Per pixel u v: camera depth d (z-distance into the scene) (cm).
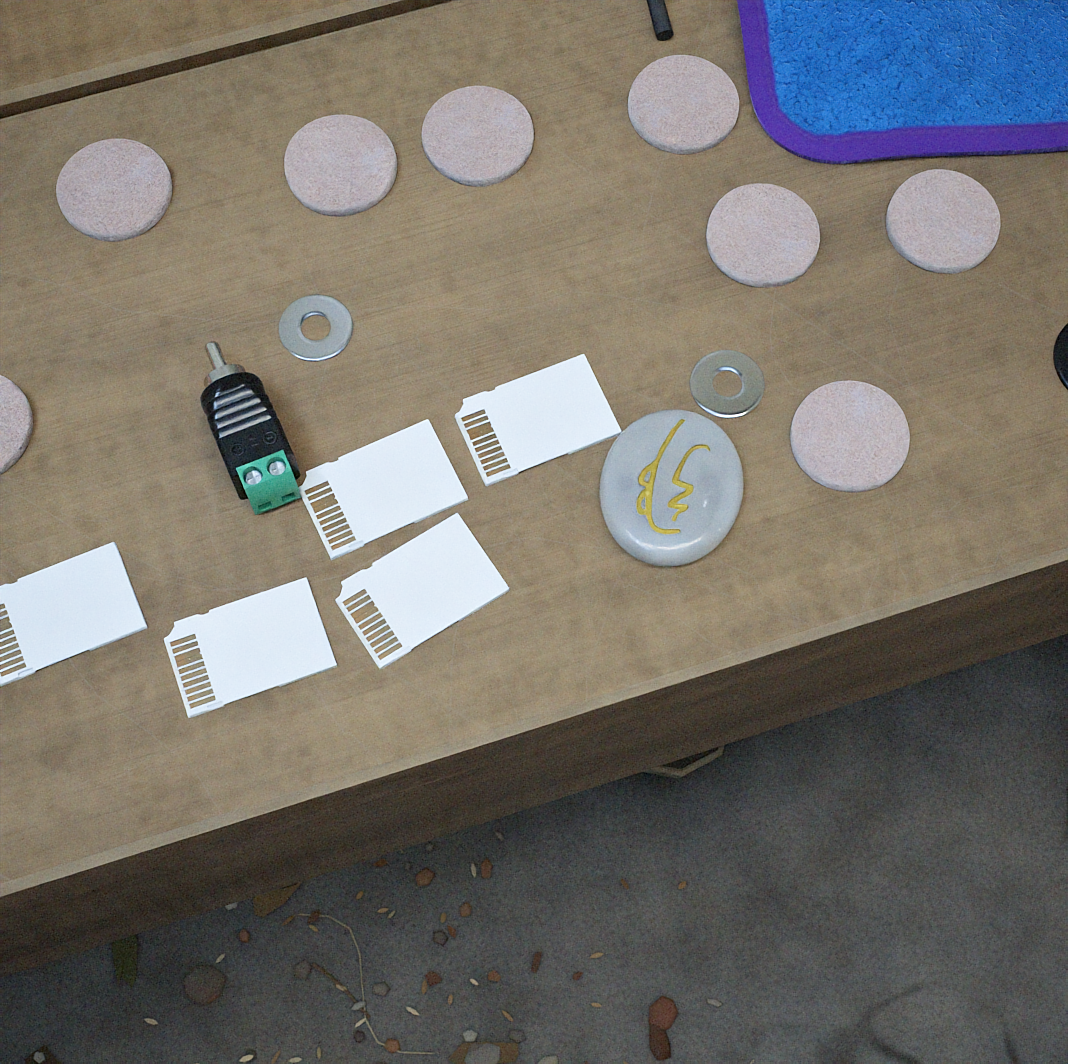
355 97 39.5
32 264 37.9
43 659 34.7
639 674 34.9
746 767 111.5
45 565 35.5
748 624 35.2
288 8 40.3
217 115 39.3
